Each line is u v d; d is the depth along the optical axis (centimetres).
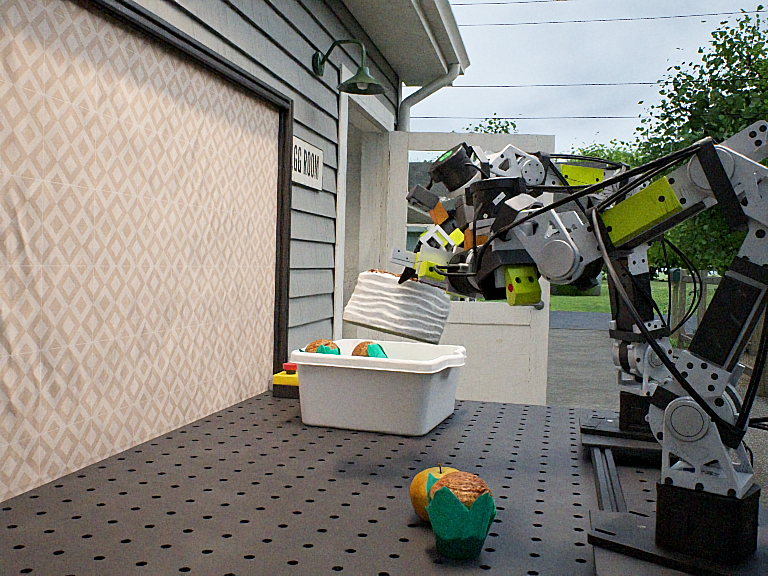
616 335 134.7
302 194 301.8
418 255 99.5
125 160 124.7
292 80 283.5
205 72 151.0
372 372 144.1
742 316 72.8
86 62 113.7
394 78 474.3
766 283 71.4
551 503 105.5
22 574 77.4
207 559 82.6
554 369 894.8
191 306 148.8
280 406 169.3
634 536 80.4
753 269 72.3
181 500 102.3
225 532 90.8
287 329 193.3
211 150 154.8
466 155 118.3
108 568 79.5
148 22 124.7
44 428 107.4
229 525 93.3
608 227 80.5
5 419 99.7
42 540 86.7
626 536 80.4
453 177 117.3
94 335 118.1
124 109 123.9
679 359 76.2
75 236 112.6
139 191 129.2
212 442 134.7
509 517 99.1
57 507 98.1
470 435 145.9
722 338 73.9
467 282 94.9
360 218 461.5
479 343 455.4
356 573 80.0
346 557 84.2
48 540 86.8
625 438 130.8
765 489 424.2
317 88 316.8
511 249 88.9
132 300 128.2
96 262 118.0
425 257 98.5
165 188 137.5
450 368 157.2
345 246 488.7
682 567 73.8
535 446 138.5
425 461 125.9
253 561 82.4
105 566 80.0
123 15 118.7
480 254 87.5
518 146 449.8
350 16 365.7
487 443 139.8
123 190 124.5
